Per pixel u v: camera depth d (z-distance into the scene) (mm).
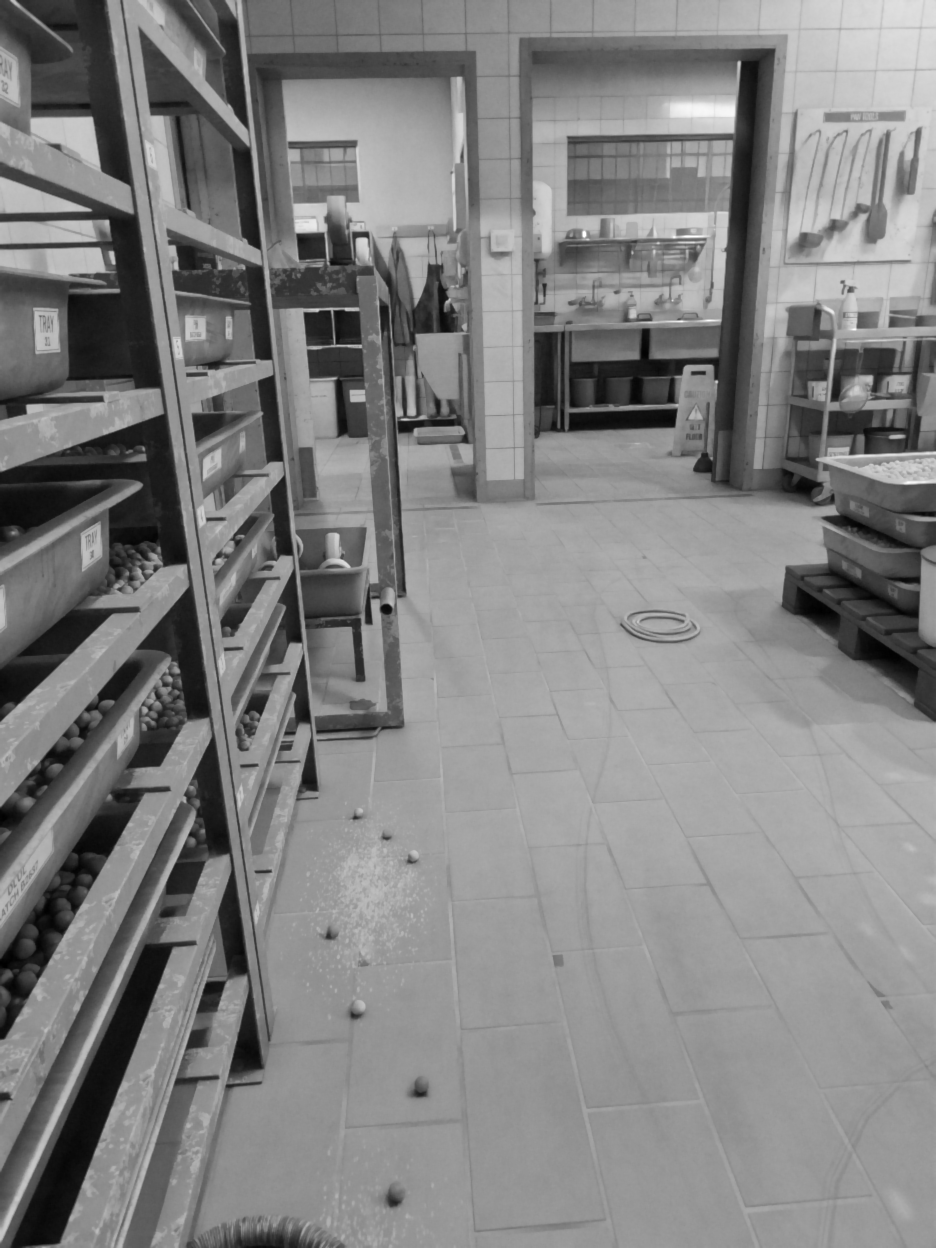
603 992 1243
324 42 3917
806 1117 1040
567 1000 1231
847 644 2425
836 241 4346
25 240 1721
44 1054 525
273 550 2627
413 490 5068
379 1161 1002
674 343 7330
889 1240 900
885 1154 991
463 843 1610
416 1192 965
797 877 1485
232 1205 957
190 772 870
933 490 2218
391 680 2030
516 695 2241
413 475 5574
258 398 4166
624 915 1402
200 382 991
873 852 1545
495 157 4124
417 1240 914
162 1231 768
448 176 7361
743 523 4020
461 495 4876
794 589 2754
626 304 7811
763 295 4420
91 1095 858
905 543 2300
